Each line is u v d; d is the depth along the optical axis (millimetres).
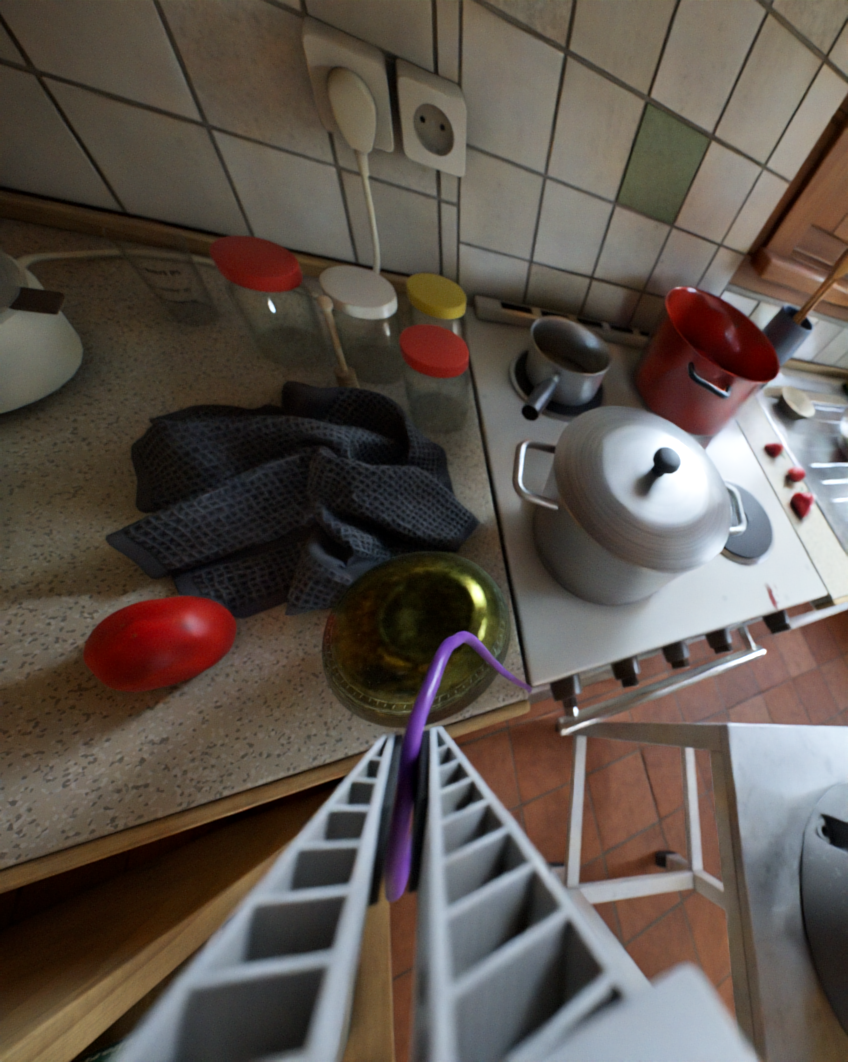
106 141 334
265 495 302
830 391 959
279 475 307
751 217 568
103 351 330
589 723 468
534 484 448
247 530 292
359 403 365
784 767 442
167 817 224
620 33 365
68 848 207
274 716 262
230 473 303
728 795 413
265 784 247
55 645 238
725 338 658
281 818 576
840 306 747
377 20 319
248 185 384
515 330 572
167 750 236
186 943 218
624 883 847
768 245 611
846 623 1884
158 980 196
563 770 1079
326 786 870
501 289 556
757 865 378
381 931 742
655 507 321
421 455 380
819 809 426
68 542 263
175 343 358
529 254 523
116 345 336
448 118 359
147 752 232
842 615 1901
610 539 298
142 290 370
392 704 209
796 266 641
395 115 370
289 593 283
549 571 398
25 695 224
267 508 302
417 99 342
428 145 382
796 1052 319
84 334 330
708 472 382
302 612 289
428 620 223
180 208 385
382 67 321
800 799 431
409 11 319
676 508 330
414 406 433
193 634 232
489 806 68
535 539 408
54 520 265
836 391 976
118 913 289
